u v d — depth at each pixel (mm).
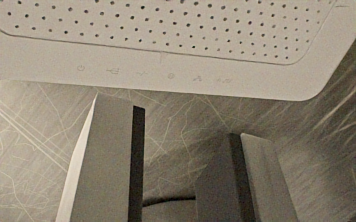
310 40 153
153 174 227
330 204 292
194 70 149
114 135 57
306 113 223
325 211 297
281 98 169
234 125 216
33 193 214
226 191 63
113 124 58
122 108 61
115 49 136
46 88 174
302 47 154
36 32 126
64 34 128
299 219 296
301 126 229
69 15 125
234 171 62
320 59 160
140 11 129
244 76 157
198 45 142
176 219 230
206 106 202
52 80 138
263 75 159
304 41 152
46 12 122
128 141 57
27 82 170
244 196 59
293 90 168
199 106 201
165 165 224
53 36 128
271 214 58
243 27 142
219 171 67
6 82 168
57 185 215
